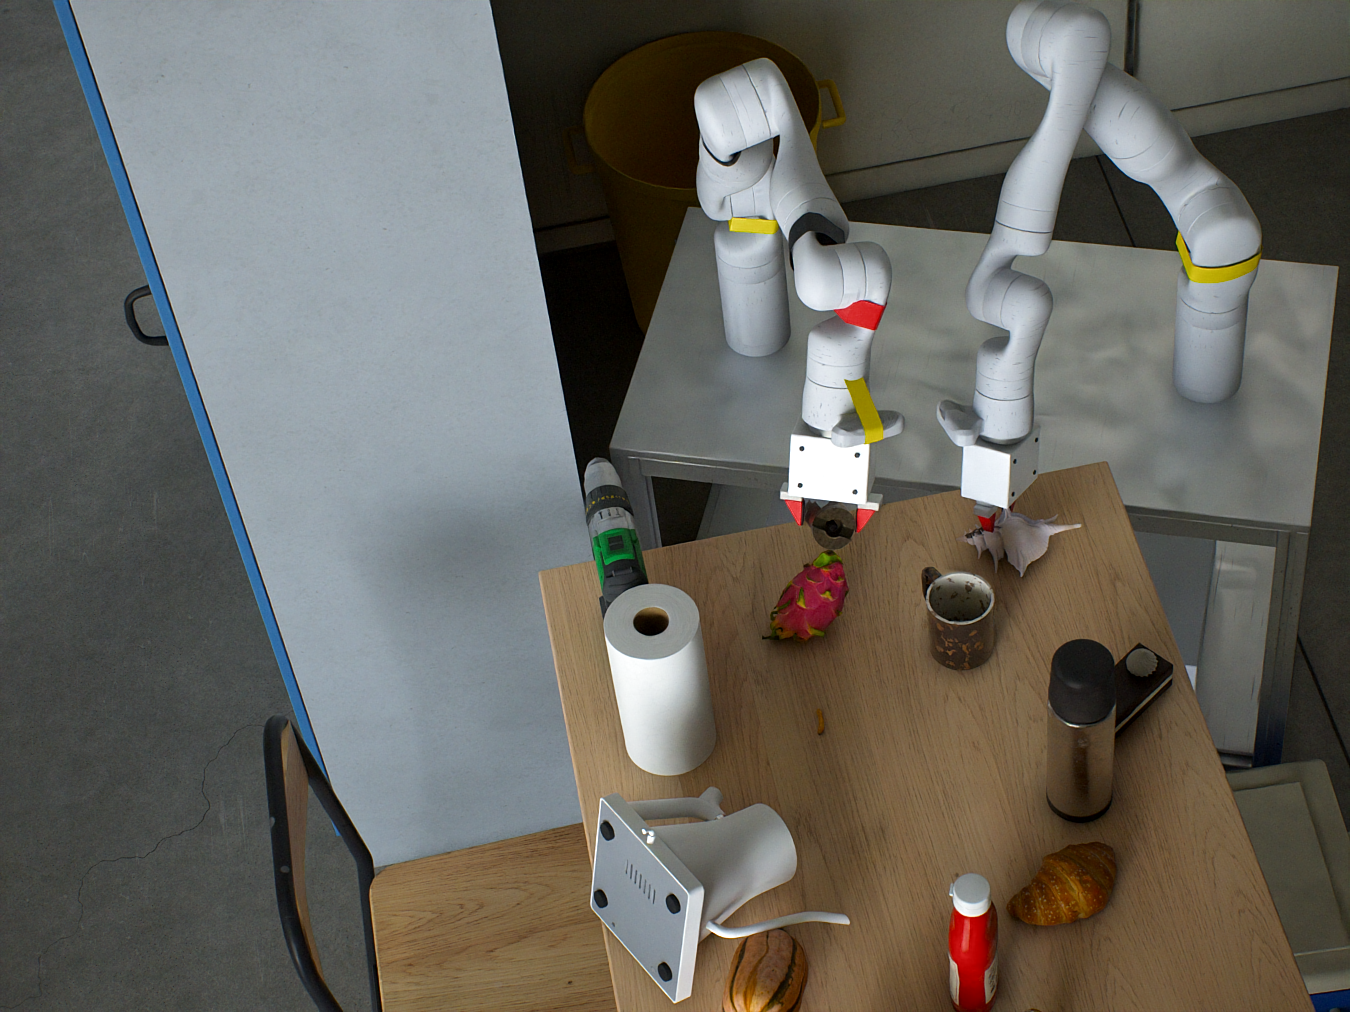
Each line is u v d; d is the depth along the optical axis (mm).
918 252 3875
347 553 3564
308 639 3679
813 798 3219
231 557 4532
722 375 3752
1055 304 3783
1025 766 3221
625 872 3042
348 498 3486
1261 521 3499
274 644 3678
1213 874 3100
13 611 4498
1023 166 3178
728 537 3495
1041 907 3057
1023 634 3349
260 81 2968
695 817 3216
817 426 3011
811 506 3103
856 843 3172
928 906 3107
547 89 4651
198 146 3020
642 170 4741
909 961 3062
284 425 3368
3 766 4289
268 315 3227
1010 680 3305
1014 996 3021
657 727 3185
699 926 2974
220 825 4177
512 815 4062
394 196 3124
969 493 3361
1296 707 4138
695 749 3237
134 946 4047
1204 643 4048
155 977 4008
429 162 3095
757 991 2924
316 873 4103
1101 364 3701
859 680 3326
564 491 3548
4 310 4975
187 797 4217
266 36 2925
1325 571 4304
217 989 3985
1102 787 3118
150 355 4863
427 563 3606
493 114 3060
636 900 3039
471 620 3709
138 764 4268
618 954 3103
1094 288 3797
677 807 3150
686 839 3025
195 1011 3964
